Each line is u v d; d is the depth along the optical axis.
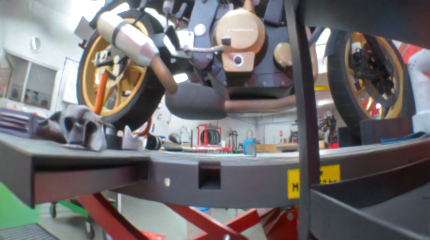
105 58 0.635
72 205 1.019
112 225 0.376
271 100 0.609
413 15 0.173
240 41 0.573
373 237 0.070
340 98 0.674
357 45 3.441
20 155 0.067
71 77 2.739
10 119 0.134
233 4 0.769
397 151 0.250
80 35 0.783
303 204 0.181
